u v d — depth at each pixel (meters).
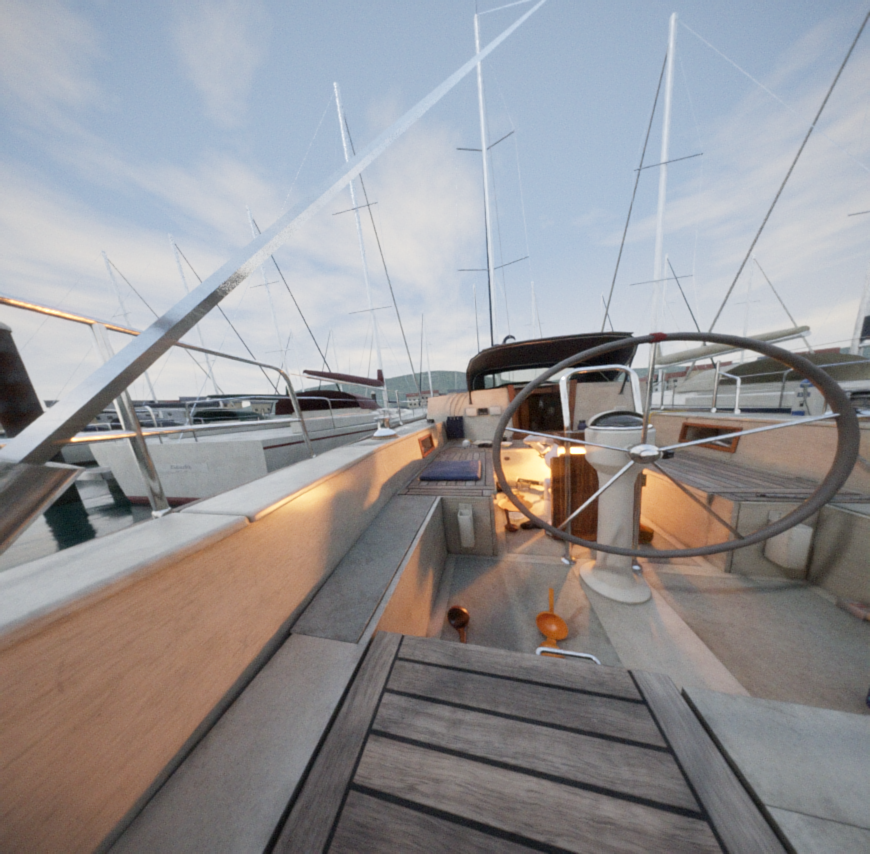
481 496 1.132
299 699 0.363
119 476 3.264
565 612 0.835
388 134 0.162
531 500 1.799
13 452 0.055
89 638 0.261
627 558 0.884
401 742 0.308
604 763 0.279
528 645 0.730
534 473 2.228
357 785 0.275
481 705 0.340
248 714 0.349
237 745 0.316
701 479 1.153
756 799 0.253
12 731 0.212
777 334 4.173
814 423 1.069
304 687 0.379
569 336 1.996
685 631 0.743
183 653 0.331
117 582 0.277
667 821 0.239
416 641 0.440
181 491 3.068
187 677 0.330
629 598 0.861
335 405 6.459
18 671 0.220
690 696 0.336
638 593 0.876
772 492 0.961
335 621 0.496
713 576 0.953
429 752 0.297
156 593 0.318
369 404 5.601
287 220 0.106
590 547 0.771
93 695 0.256
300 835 0.244
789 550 0.841
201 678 0.343
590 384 2.547
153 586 0.317
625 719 0.316
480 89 6.512
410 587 0.683
